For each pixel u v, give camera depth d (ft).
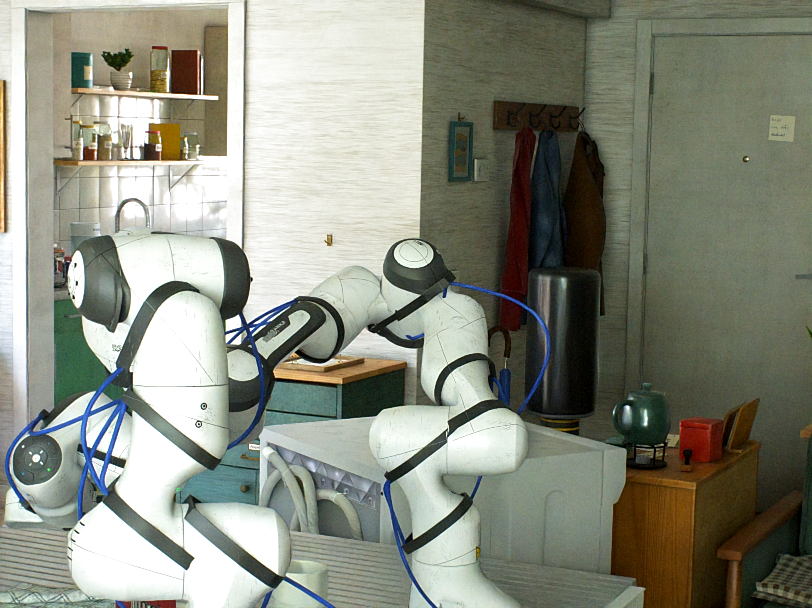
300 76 18.989
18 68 20.880
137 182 26.702
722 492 13.657
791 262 21.750
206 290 6.146
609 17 22.594
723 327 22.266
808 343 21.739
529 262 20.836
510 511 11.466
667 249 22.541
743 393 22.216
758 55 21.712
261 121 19.292
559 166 20.931
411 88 18.328
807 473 14.472
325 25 18.773
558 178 20.978
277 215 19.303
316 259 19.105
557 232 20.865
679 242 22.451
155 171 27.134
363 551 10.375
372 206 18.694
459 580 8.243
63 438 6.975
